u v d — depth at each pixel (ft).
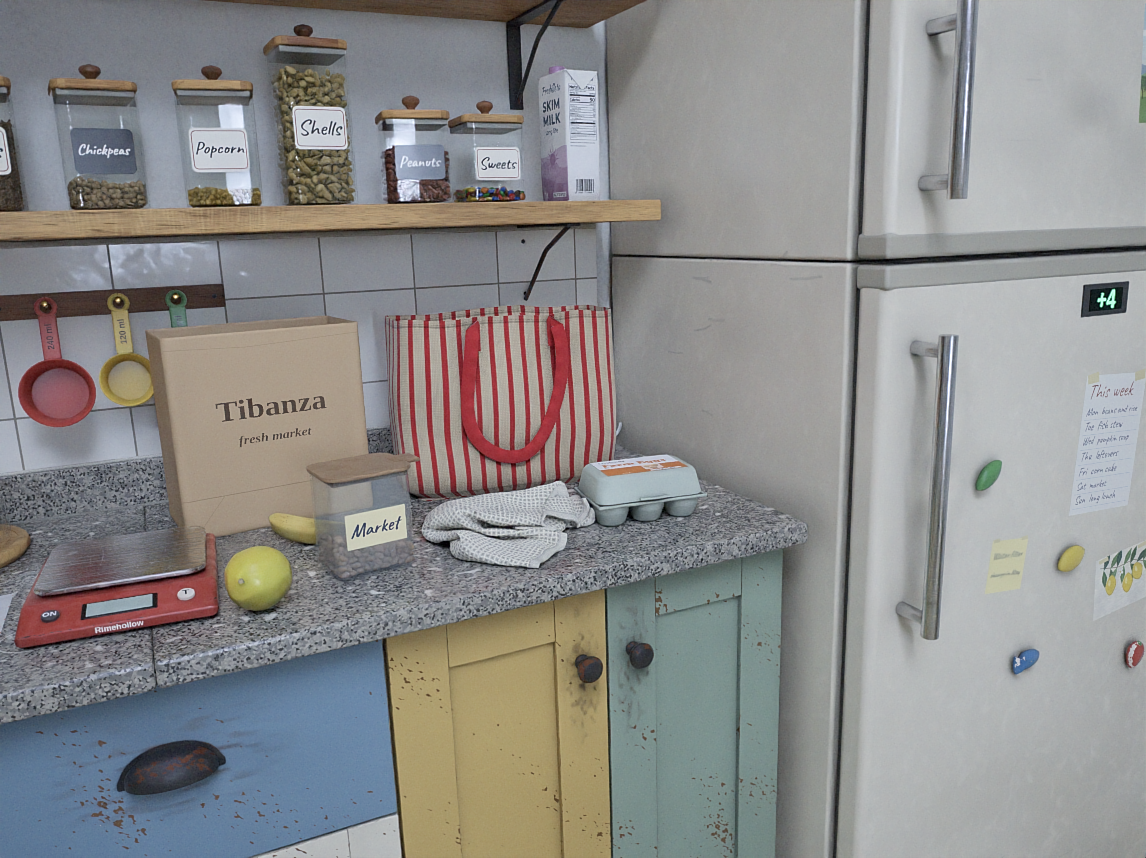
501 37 4.852
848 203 3.542
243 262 4.463
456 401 4.245
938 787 4.141
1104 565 4.399
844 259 3.607
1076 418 4.085
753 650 4.064
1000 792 4.371
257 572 3.016
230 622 3.035
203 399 3.782
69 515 4.273
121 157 3.733
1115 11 3.701
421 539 3.806
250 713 3.077
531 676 3.590
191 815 3.051
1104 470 4.252
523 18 4.689
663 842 4.076
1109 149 3.843
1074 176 3.774
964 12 3.101
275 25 4.345
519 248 5.103
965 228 3.544
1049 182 3.712
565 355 4.362
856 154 3.495
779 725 4.402
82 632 2.902
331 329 4.026
